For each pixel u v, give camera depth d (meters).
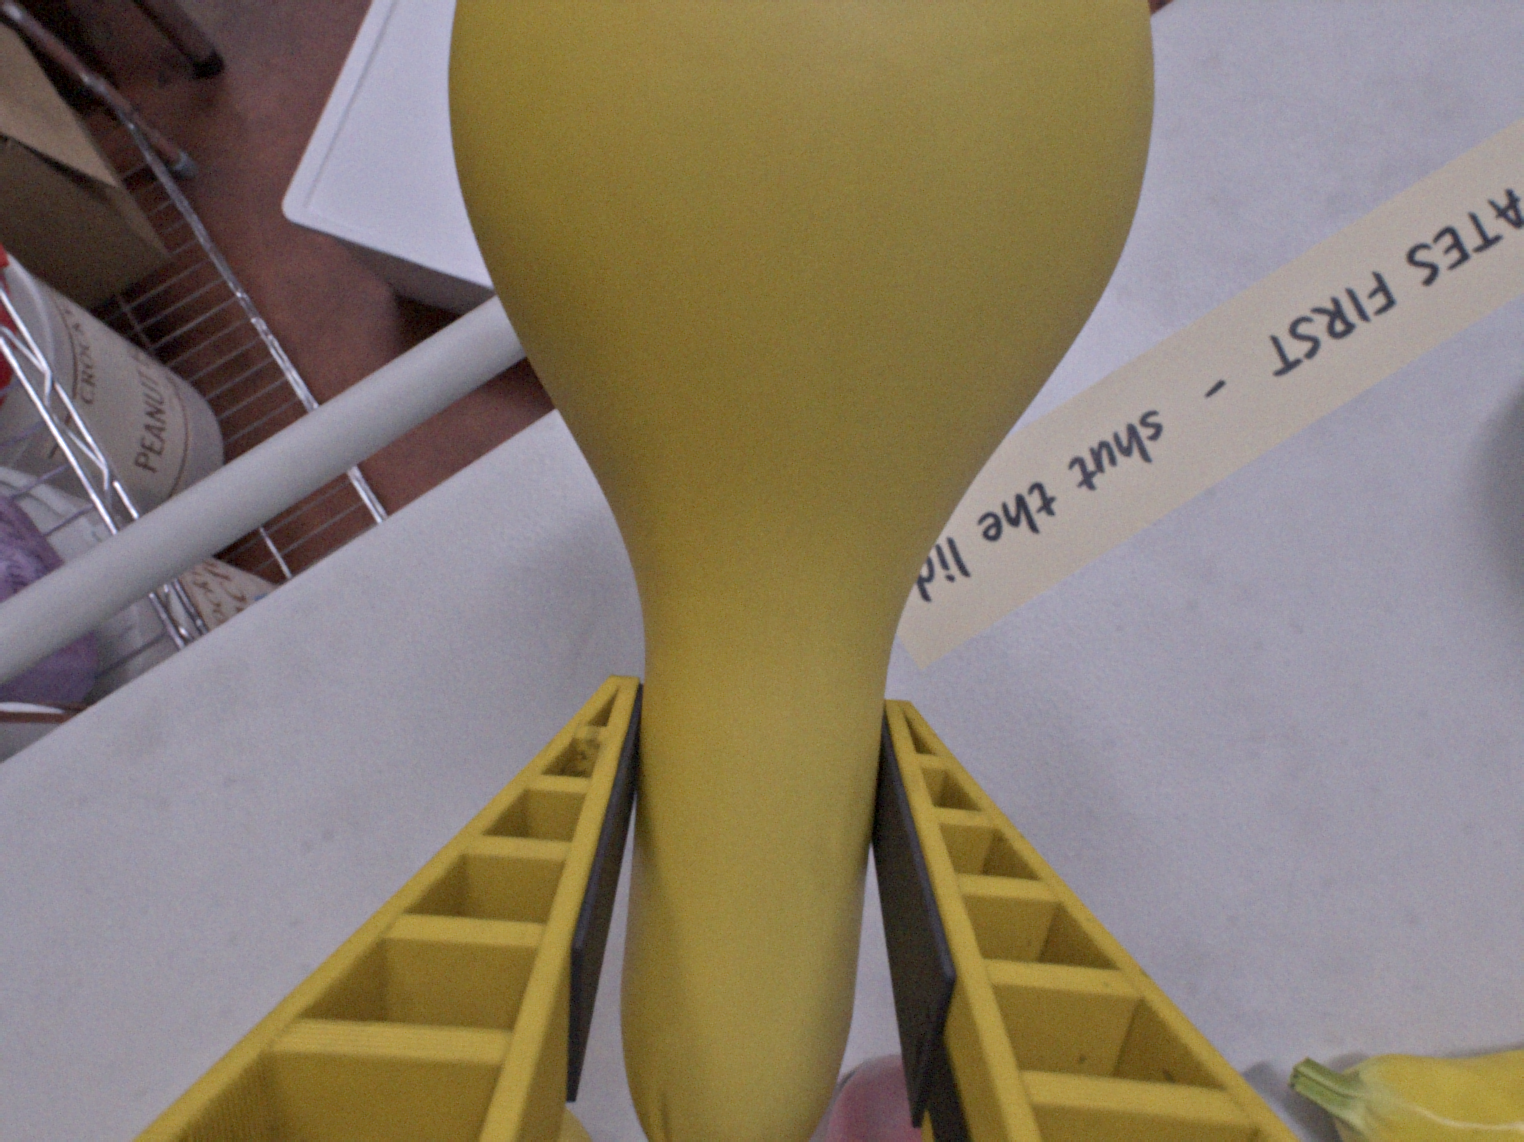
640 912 0.110
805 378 0.085
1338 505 0.243
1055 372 0.252
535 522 0.251
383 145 1.003
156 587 0.286
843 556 0.098
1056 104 0.080
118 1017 0.235
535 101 0.082
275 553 0.974
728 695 0.102
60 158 0.874
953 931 0.083
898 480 0.095
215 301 1.195
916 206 0.078
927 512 0.101
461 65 0.090
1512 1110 0.195
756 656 0.101
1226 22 0.266
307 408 0.996
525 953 0.077
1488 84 0.260
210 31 1.258
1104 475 0.246
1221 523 0.243
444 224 0.985
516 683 0.244
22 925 0.239
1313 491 0.244
